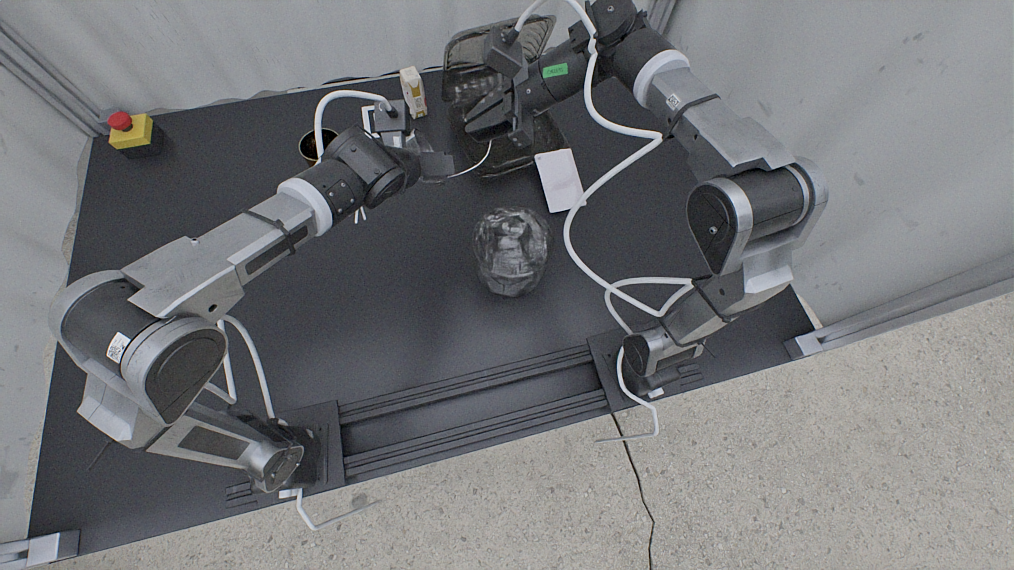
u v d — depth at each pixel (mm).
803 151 734
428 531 1372
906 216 583
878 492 1470
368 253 802
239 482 635
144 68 832
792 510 1438
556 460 1476
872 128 610
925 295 543
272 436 505
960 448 1542
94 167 859
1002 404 1617
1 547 527
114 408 291
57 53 769
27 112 761
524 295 780
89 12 721
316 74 948
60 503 612
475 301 771
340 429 643
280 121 926
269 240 337
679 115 369
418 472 1443
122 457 642
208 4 770
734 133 343
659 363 558
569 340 748
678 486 1456
